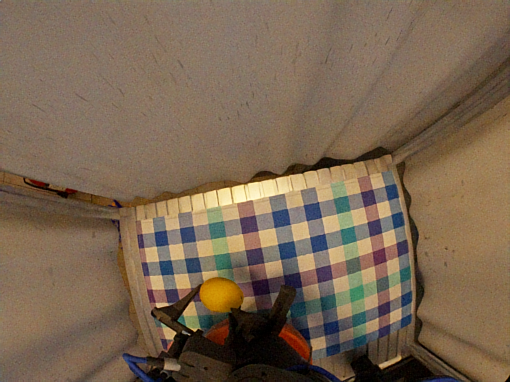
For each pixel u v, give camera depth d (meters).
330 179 0.535
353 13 0.109
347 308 0.455
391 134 0.405
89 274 0.396
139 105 0.181
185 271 0.510
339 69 0.183
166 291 0.503
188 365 0.120
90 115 0.163
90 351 0.283
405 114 0.273
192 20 0.095
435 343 0.311
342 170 0.533
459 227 0.301
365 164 0.526
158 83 0.156
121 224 0.550
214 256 0.512
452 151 0.294
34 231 0.251
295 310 0.468
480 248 0.222
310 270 0.485
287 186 0.530
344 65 0.176
